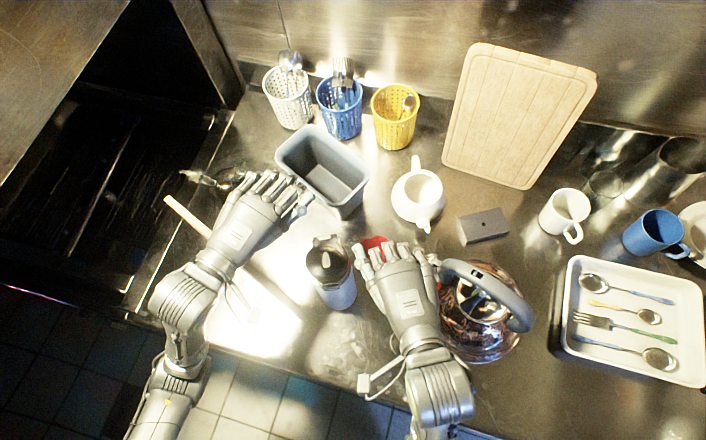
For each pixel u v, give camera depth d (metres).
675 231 0.878
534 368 0.853
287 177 0.699
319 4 0.896
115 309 0.981
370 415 1.639
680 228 0.865
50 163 1.373
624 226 0.959
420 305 0.609
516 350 0.869
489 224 0.960
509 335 0.798
